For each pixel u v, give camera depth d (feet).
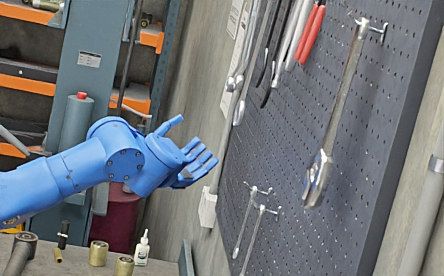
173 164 4.797
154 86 13.901
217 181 7.113
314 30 3.873
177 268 8.042
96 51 8.532
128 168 4.673
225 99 7.709
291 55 4.230
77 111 8.350
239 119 5.453
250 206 4.753
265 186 4.923
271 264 4.388
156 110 14.007
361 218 3.094
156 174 4.804
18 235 7.476
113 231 12.770
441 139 2.499
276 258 4.303
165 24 15.162
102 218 12.636
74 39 8.480
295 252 3.947
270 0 5.347
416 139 2.877
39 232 8.965
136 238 16.335
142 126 12.954
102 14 8.443
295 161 4.298
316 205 3.316
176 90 13.873
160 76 13.867
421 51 2.849
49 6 13.553
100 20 8.457
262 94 5.597
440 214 2.563
